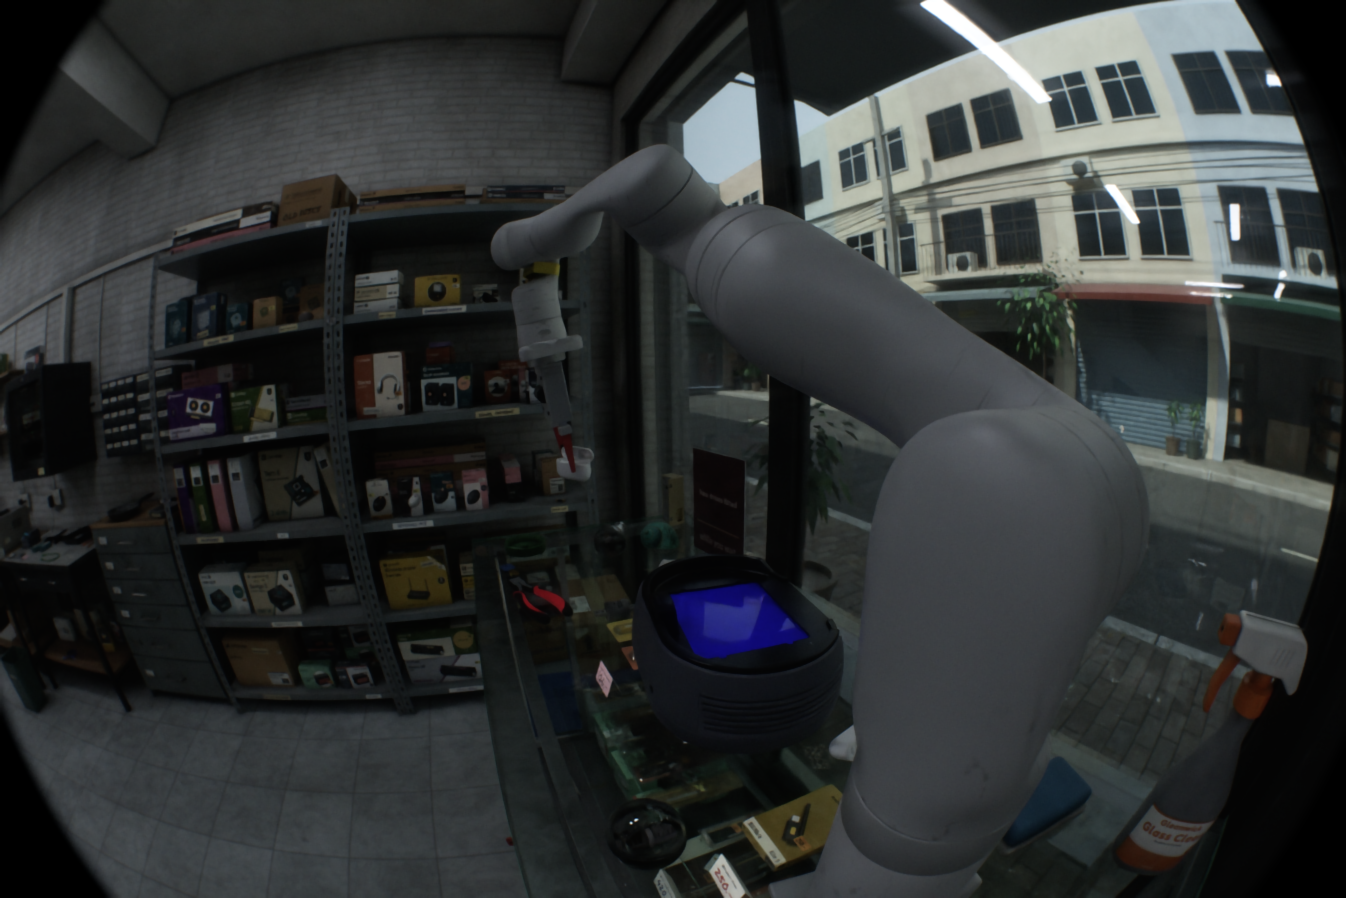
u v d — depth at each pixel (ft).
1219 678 0.381
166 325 3.066
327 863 2.227
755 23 2.893
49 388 1.803
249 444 4.802
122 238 2.877
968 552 0.361
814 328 0.738
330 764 3.600
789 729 1.243
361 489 5.424
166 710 2.932
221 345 3.520
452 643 5.223
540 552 2.918
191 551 3.849
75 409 2.542
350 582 4.834
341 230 3.897
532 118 5.782
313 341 5.083
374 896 2.092
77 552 2.243
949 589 0.381
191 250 2.977
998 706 0.329
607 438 7.087
